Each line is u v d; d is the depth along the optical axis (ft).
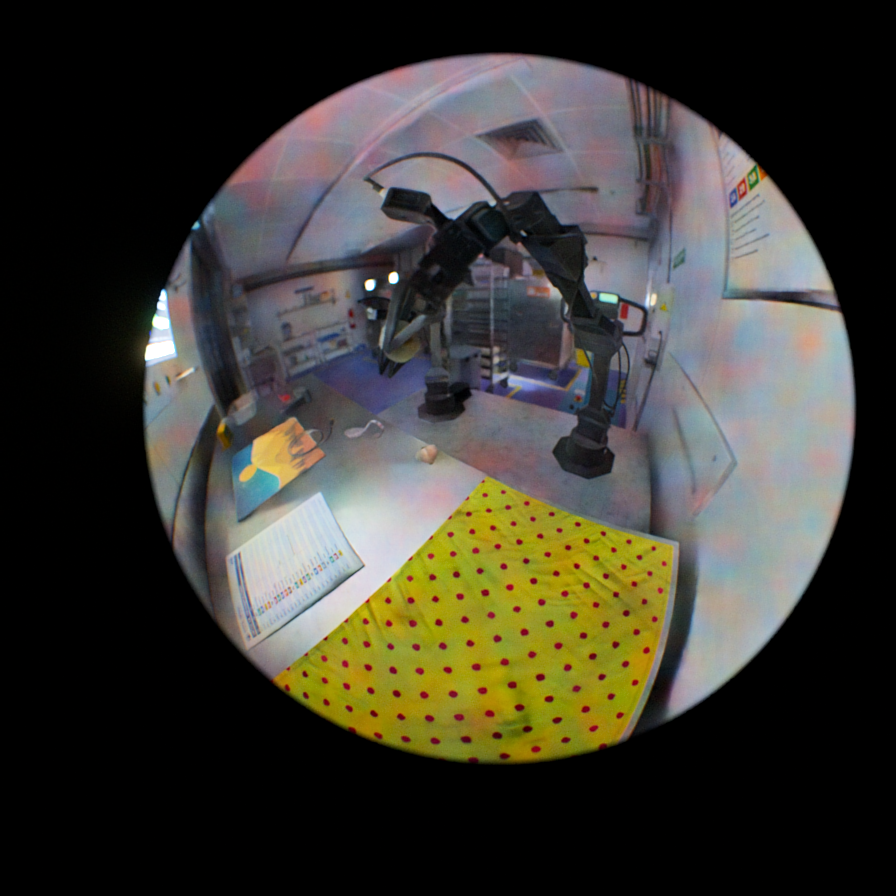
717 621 0.336
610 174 3.790
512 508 1.161
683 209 1.786
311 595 0.544
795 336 0.350
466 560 0.883
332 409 2.095
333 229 6.810
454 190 5.928
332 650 0.356
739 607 0.276
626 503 1.668
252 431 1.606
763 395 0.637
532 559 0.889
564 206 7.306
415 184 4.933
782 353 0.466
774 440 0.496
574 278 0.752
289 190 2.316
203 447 0.925
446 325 12.406
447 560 0.876
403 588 0.720
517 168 4.372
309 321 12.636
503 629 0.594
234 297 3.965
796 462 0.315
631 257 8.725
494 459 2.235
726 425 1.027
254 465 1.171
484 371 8.733
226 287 3.700
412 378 10.555
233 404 1.845
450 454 2.289
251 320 8.222
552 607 0.671
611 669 0.369
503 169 4.466
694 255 1.751
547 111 1.624
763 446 0.577
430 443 2.439
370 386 9.833
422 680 0.360
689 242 1.859
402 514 1.089
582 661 0.432
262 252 5.081
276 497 0.986
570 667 0.418
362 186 4.040
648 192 3.325
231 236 2.233
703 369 1.608
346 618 0.518
